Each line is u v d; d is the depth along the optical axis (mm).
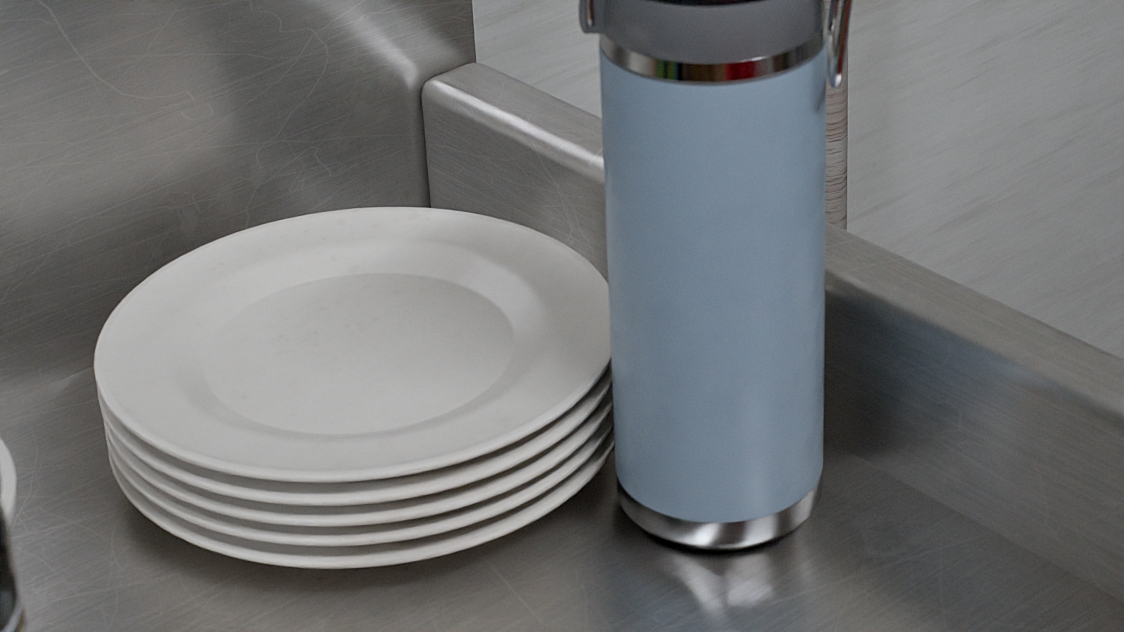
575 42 1293
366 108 1152
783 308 902
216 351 1014
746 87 851
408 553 935
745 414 917
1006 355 928
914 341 957
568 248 1054
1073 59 1585
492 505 943
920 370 960
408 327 1023
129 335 1014
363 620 932
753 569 947
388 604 940
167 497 959
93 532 990
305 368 999
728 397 913
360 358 1003
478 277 1050
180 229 1107
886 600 926
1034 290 1649
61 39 1030
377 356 1004
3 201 1040
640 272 900
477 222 1080
